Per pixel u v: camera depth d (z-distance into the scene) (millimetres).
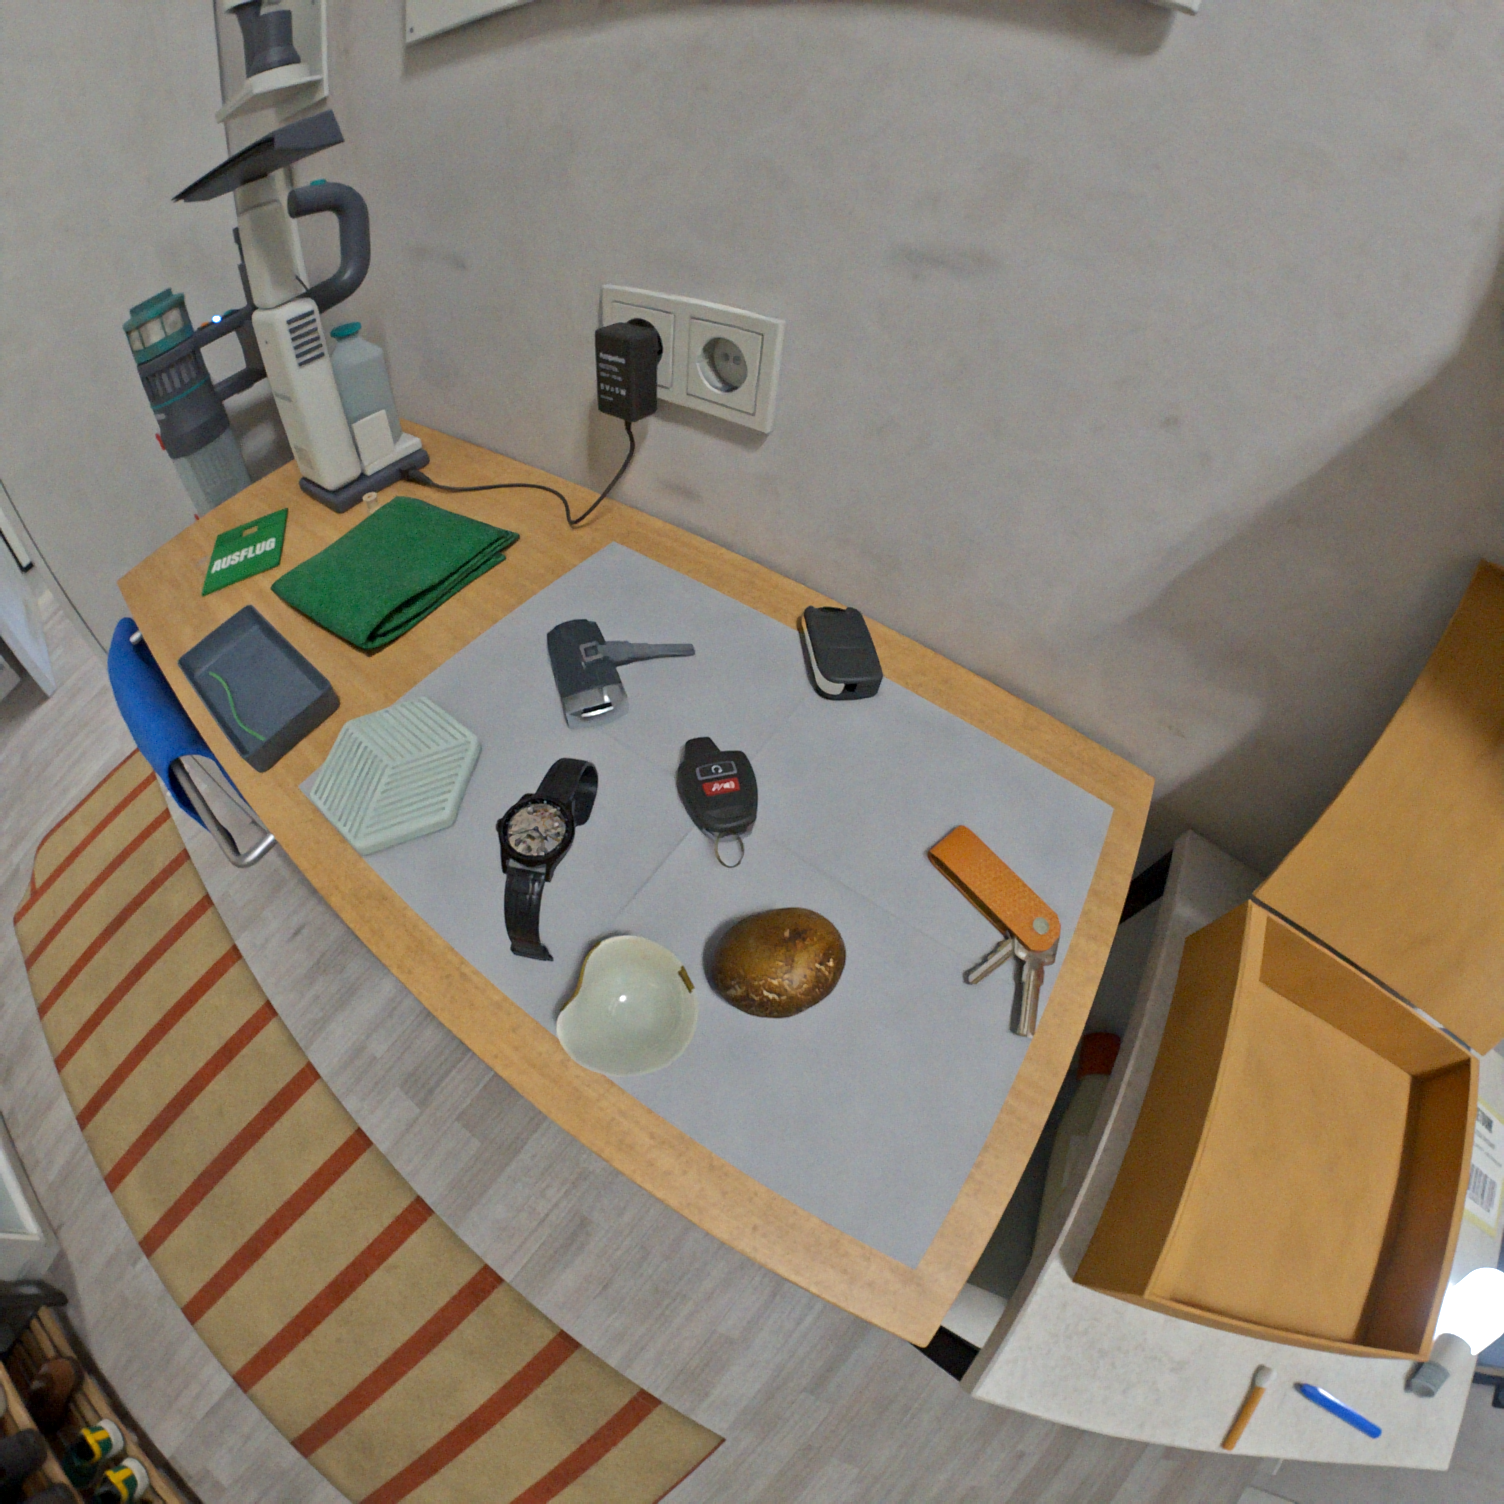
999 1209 228
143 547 652
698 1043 265
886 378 317
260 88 219
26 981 792
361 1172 820
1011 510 332
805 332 320
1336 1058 285
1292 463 217
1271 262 160
